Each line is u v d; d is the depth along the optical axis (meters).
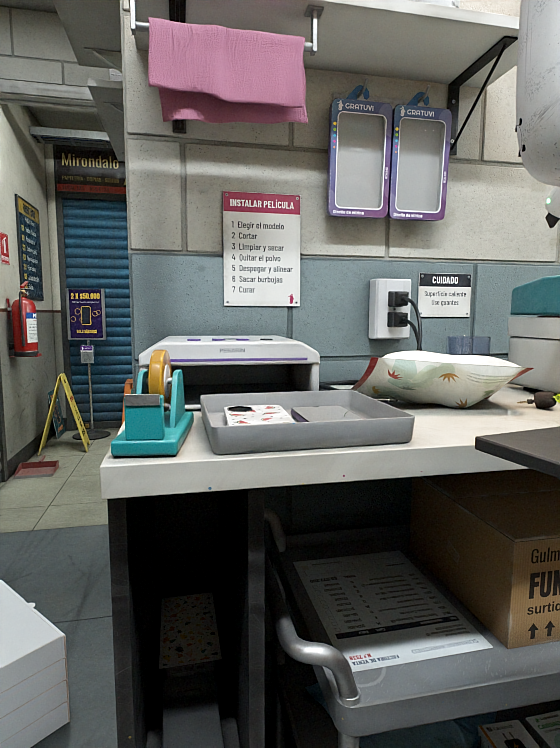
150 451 0.455
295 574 0.841
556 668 0.619
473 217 0.983
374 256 0.949
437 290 0.981
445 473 0.507
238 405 0.651
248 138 0.872
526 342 0.854
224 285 0.891
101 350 4.448
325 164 0.907
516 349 0.880
